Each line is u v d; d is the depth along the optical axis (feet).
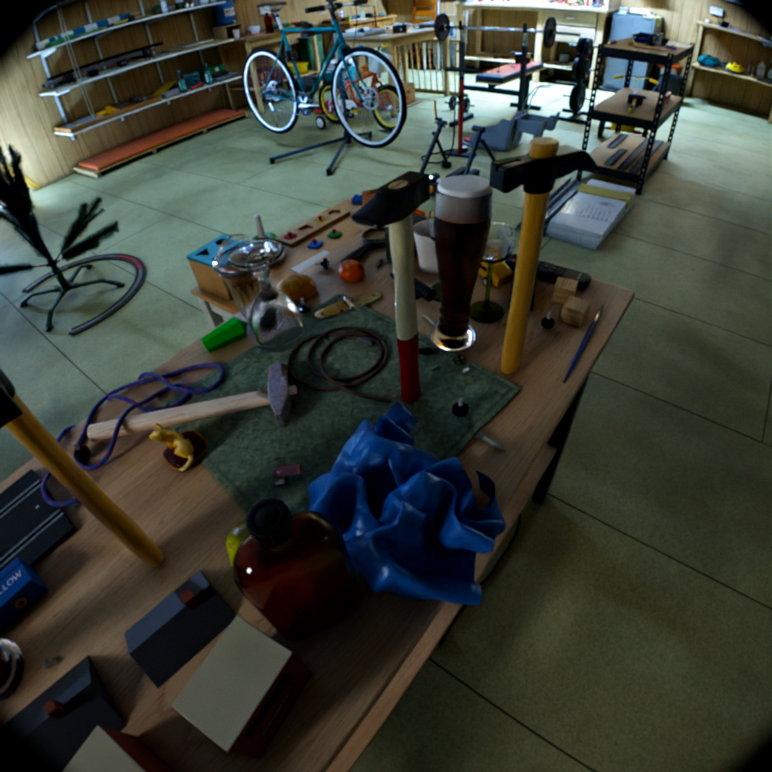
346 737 1.278
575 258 7.599
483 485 1.815
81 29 11.252
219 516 1.841
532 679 3.363
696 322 6.248
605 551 4.050
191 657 1.453
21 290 8.287
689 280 6.995
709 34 14.105
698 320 6.277
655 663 3.342
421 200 1.563
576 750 2.983
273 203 10.021
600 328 2.528
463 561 1.642
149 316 7.201
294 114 11.675
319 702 1.349
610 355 5.870
